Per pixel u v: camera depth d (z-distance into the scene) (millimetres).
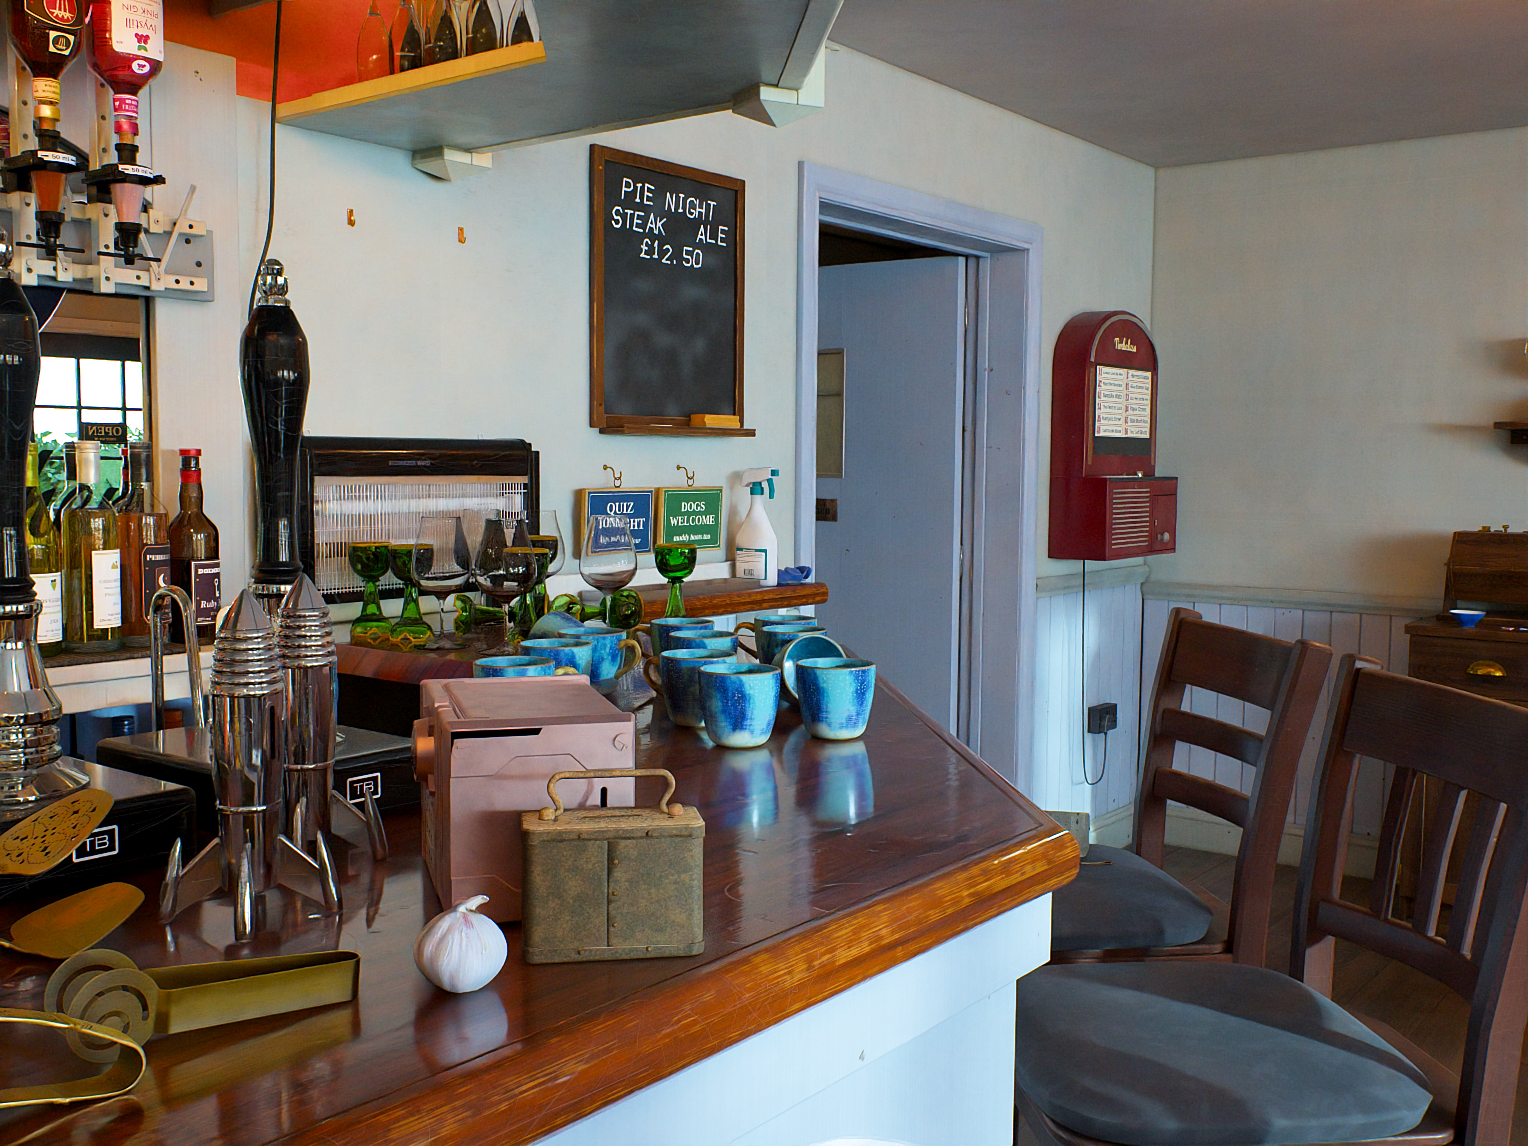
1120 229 5091
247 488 2477
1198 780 2237
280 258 2503
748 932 935
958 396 4697
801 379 3658
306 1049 746
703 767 1429
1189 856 5230
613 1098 778
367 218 2638
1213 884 4887
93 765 1151
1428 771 1666
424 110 2381
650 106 2340
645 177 3189
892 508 4852
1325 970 1755
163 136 2290
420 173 2725
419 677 2214
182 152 2316
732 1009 852
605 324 3117
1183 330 5262
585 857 873
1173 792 2266
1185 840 5348
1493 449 4681
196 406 2359
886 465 4856
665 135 3244
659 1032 804
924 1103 1121
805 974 909
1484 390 4687
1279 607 5107
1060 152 4711
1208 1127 1356
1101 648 5156
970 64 3917
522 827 872
